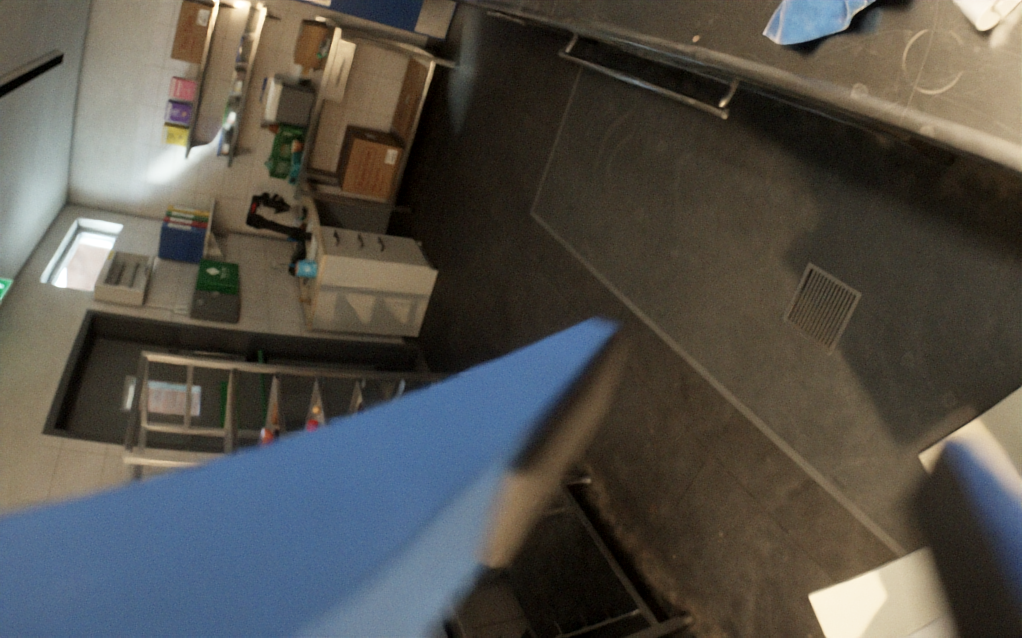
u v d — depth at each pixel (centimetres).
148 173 369.5
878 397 107.5
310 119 356.0
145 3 334.1
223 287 320.2
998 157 34.0
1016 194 89.0
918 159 111.6
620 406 184.9
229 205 402.4
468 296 305.2
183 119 354.0
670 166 189.0
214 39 361.6
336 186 432.9
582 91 245.5
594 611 147.1
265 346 306.5
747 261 152.4
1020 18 33.5
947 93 39.0
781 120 150.8
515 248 270.9
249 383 280.3
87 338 246.5
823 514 109.9
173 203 383.8
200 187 389.1
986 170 96.0
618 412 185.0
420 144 421.3
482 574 187.9
